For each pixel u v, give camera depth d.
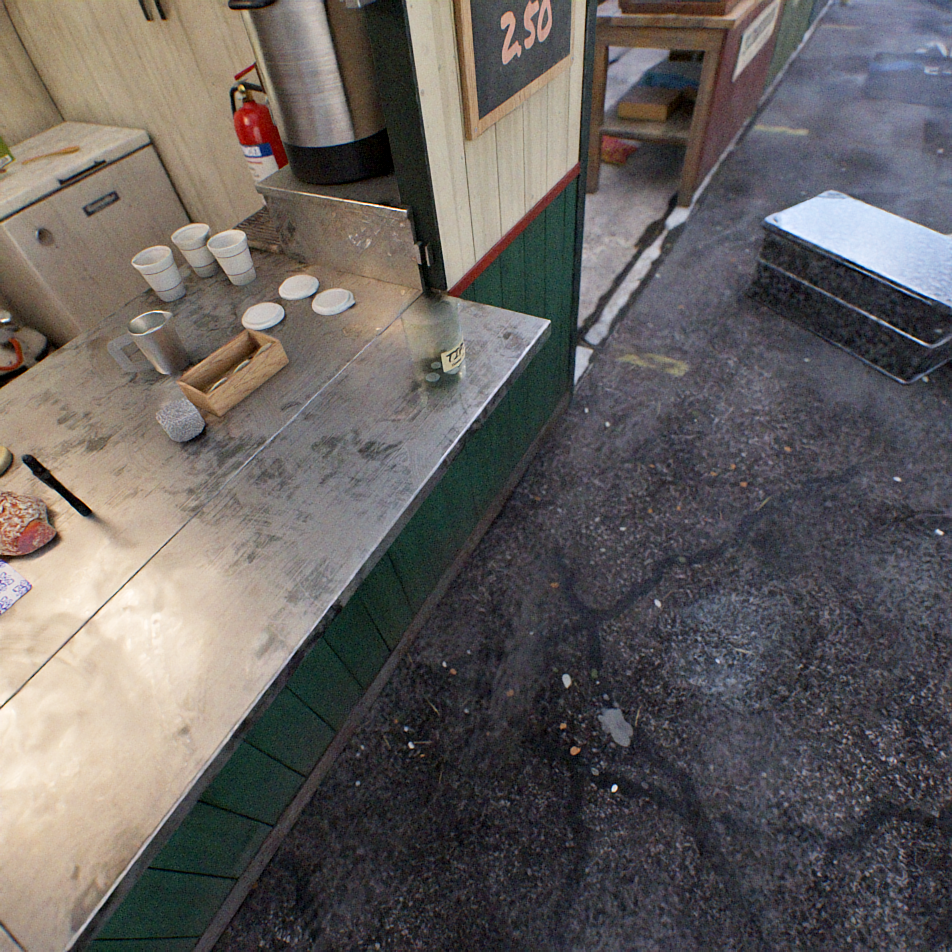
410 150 0.935
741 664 1.510
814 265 2.179
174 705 0.648
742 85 3.072
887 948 1.118
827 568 1.660
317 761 1.378
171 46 1.859
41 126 2.386
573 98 1.322
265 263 1.282
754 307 2.469
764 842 1.257
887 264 1.999
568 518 1.861
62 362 1.114
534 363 1.720
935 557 1.648
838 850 1.234
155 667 0.680
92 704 0.658
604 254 2.855
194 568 0.767
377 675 1.501
